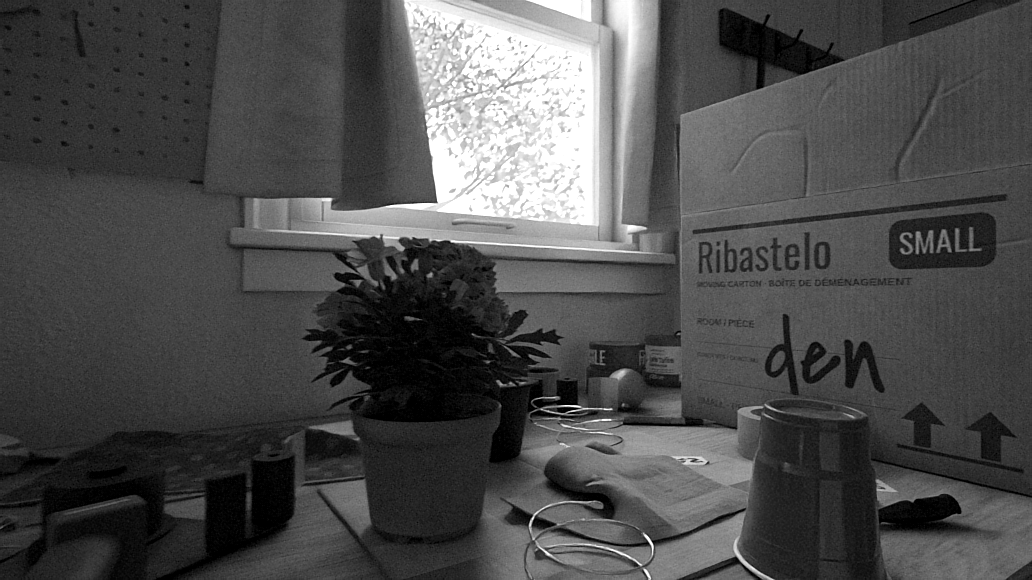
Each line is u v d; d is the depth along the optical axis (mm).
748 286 765
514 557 391
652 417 802
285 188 748
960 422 570
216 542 397
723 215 799
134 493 407
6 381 676
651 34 1079
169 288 765
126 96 718
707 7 1397
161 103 738
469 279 430
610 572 323
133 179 744
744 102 771
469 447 416
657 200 1146
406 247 453
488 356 439
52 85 679
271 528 439
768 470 375
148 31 731
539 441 711
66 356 706
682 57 1102
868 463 361
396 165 794
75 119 690
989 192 552
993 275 549
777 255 731
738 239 779
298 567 385
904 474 590
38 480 554
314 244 834
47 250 697
